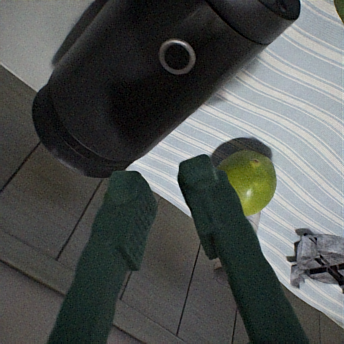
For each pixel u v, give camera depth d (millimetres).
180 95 243
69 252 469
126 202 177
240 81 322
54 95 281
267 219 440
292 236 449
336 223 413
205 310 563
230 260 148
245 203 336
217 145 381
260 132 355
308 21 276
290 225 436
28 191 468
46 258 443
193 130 375
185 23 208
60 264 450
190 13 205
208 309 567
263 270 141
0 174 456
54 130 292
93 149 285
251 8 198
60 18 332
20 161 477
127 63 234
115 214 175
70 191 503
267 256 491
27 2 331
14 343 404
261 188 331
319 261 438
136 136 274
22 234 444
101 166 307
